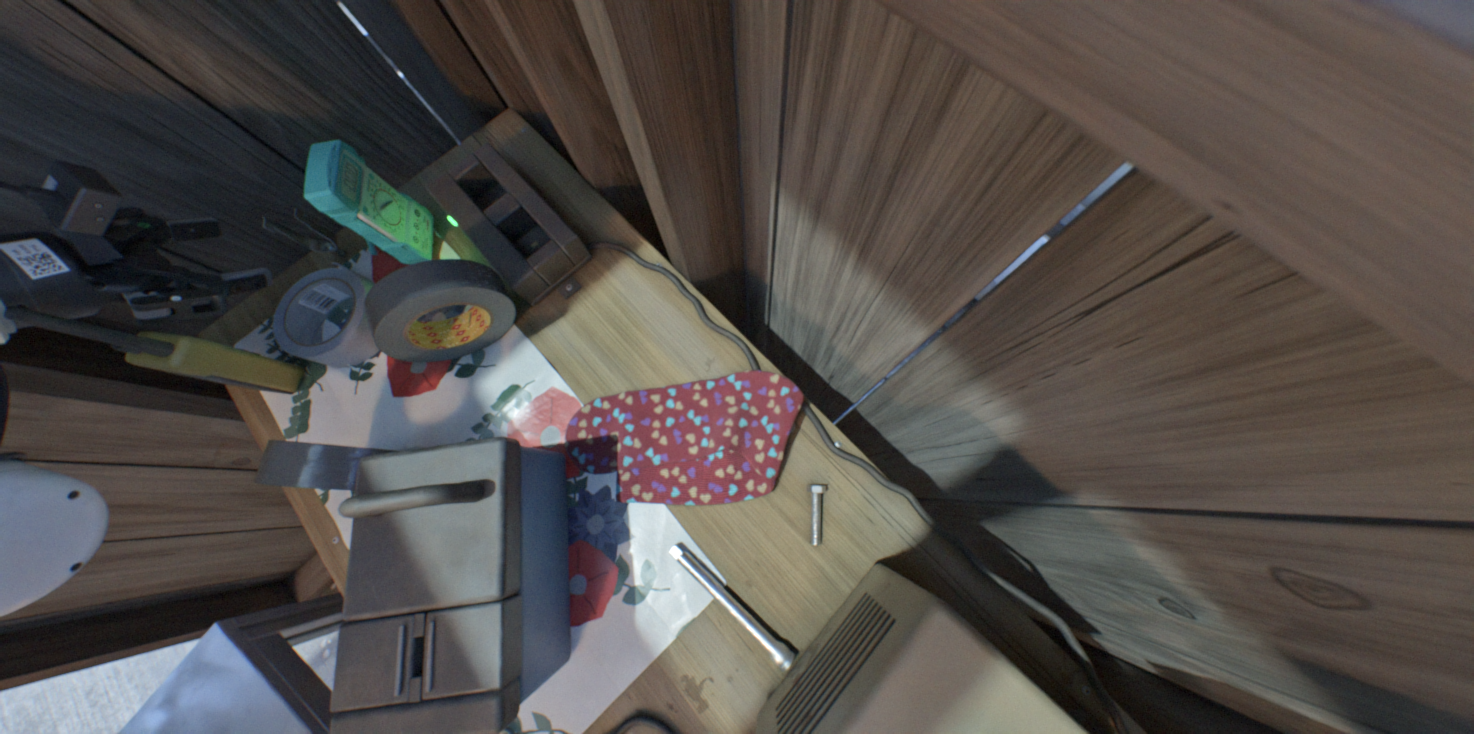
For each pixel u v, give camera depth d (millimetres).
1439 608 211
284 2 504
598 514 472
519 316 547
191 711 503
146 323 411
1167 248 193
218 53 497
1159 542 342
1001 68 107
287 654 552
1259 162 84
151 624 964
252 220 625
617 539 464
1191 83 84
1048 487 413
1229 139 85
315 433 519
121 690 1247
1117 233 205
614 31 249
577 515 474
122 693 1245
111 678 1258
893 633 297
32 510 304
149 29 453
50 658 816
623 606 446
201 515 913
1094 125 100
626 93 292
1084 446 331
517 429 505
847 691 292
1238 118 82
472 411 513
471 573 336
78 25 424
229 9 480
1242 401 215
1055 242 232
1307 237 86
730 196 467
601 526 469
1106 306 235
